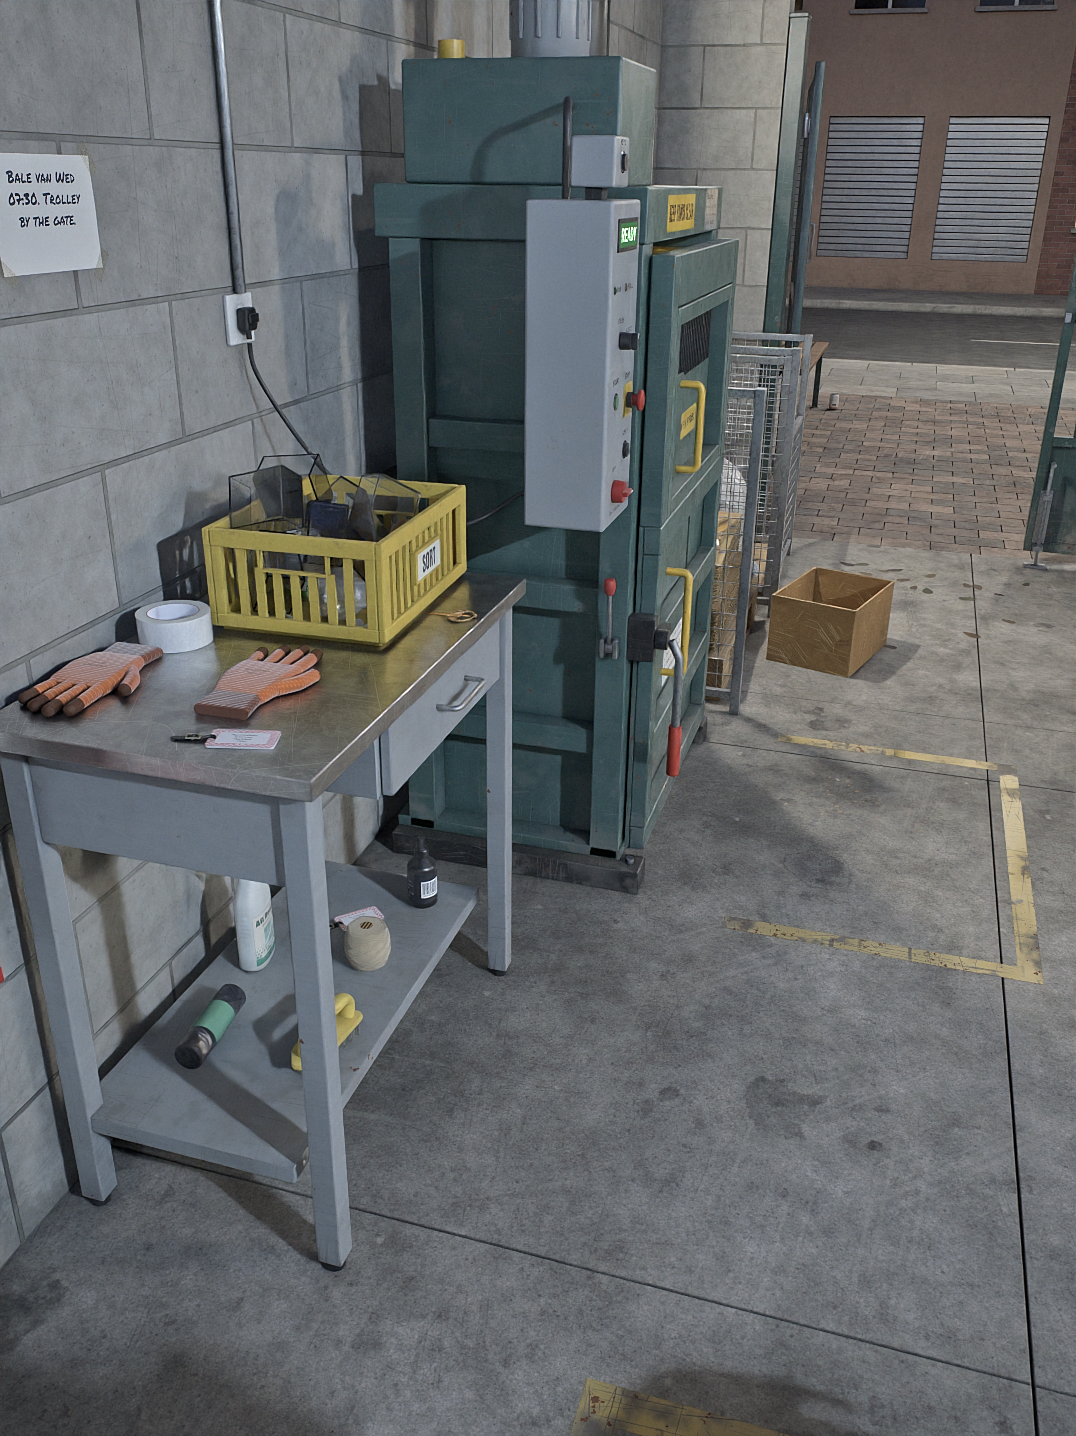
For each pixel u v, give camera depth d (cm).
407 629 194.9
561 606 264.3
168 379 194.4
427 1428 160.7
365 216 253.7
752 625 450.5
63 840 165.5
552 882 285.7
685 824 312.3
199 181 195.5
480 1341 172.9
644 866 285.9
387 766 178.0
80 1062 182.2
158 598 199.7
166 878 213.2
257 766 149.2
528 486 227.7
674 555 294.6
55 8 159.6
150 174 183.2
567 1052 230.2
